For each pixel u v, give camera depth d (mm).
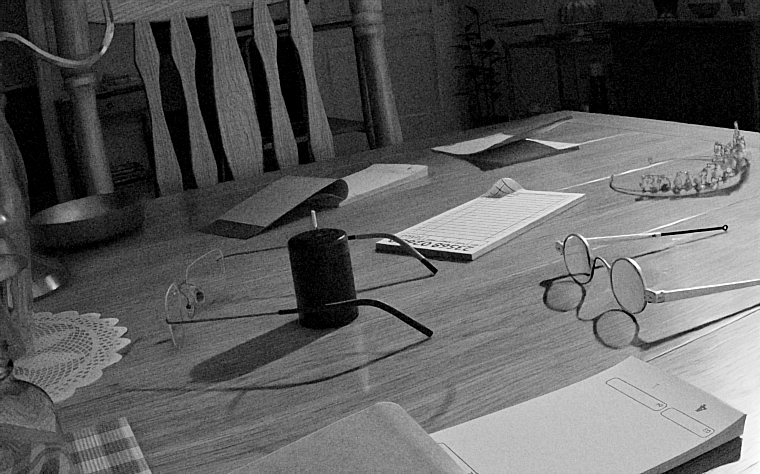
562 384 371
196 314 525
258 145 1154
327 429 311
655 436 301
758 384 339
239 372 429
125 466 335
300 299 476
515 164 849
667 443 295
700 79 3282
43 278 604
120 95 4261
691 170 734
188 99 1105
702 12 3337
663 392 330
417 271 555
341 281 472
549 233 600
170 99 9727
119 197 833
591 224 608
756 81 3026
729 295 440
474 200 703
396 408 314
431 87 5295
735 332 393
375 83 1185
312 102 1174
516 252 567
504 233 597
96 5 1016
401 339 447
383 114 1190
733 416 299
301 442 308
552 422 325
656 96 3546
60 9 980
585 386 350
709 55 3202
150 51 1070
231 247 675
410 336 449
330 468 285
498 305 476
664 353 385
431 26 5201
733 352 373
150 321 522
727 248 516
